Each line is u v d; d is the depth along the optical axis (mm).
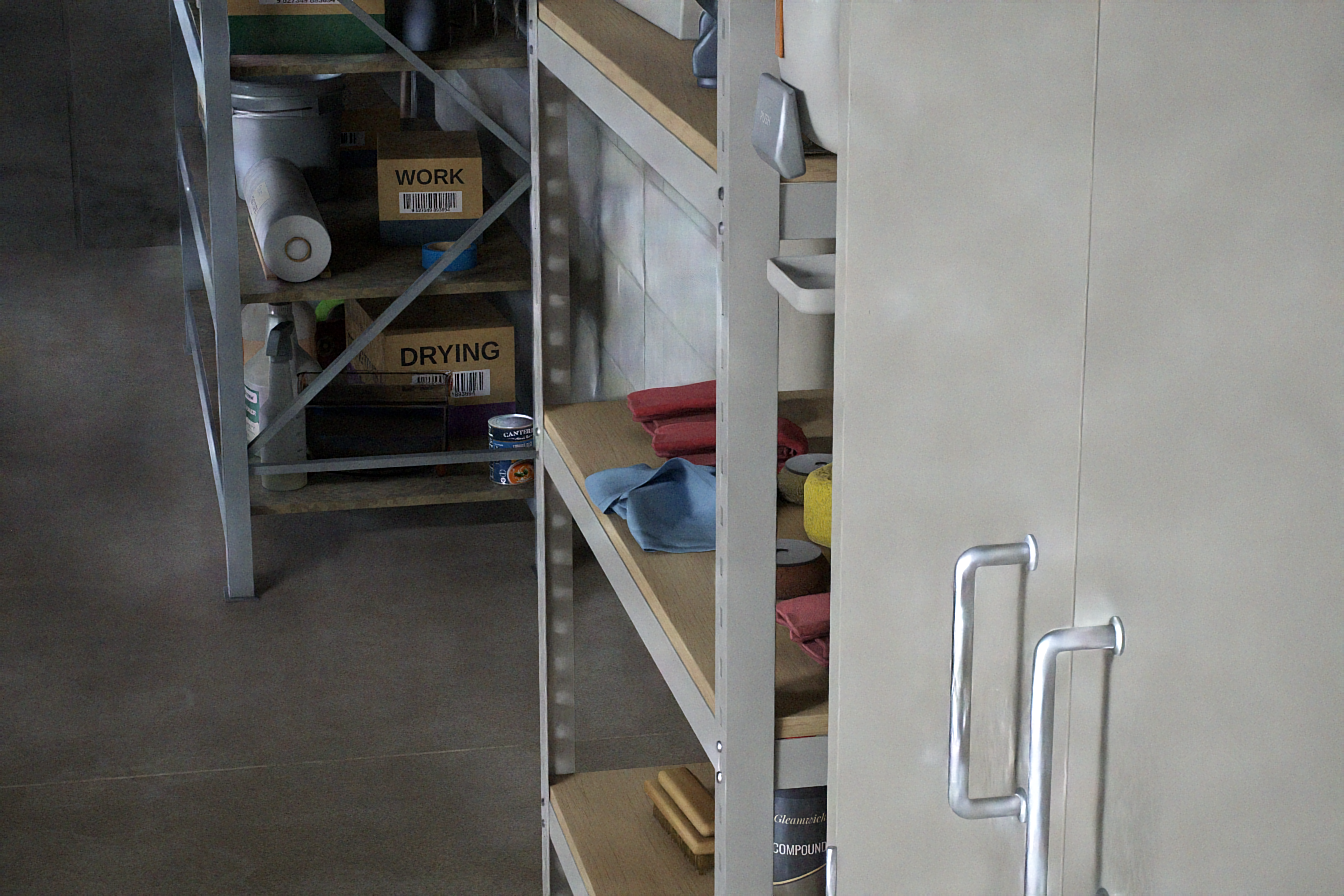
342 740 4513
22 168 7861
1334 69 1056
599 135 5201
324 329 6068
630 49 2375
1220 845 1212
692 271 4453
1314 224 1081
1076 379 1357
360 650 4902
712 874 2693
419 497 5226
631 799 2862
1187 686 1239
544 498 2838
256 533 5521
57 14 7763
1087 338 1339
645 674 4790
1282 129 1105
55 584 5234
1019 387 1443
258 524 5575
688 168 2031
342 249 5402
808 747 2025
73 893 3977
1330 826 1100
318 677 4778
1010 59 1426
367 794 4308
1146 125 1247
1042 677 1314
